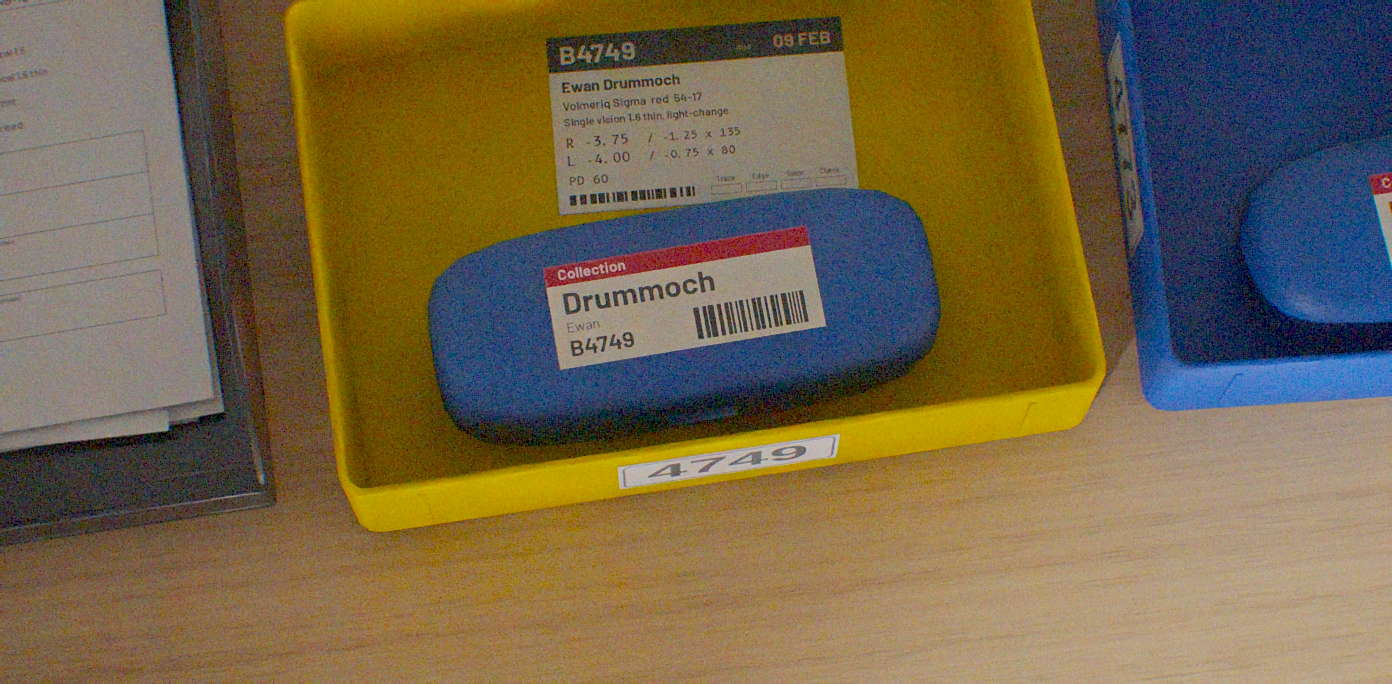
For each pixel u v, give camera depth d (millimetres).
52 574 924
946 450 939
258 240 958
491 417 898
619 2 967
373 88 968
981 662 919
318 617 921
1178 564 929
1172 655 920
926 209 957
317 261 904
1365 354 898
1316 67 974
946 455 939
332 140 963
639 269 907
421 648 918
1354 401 945
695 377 898
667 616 922
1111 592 926
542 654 918
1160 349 903
